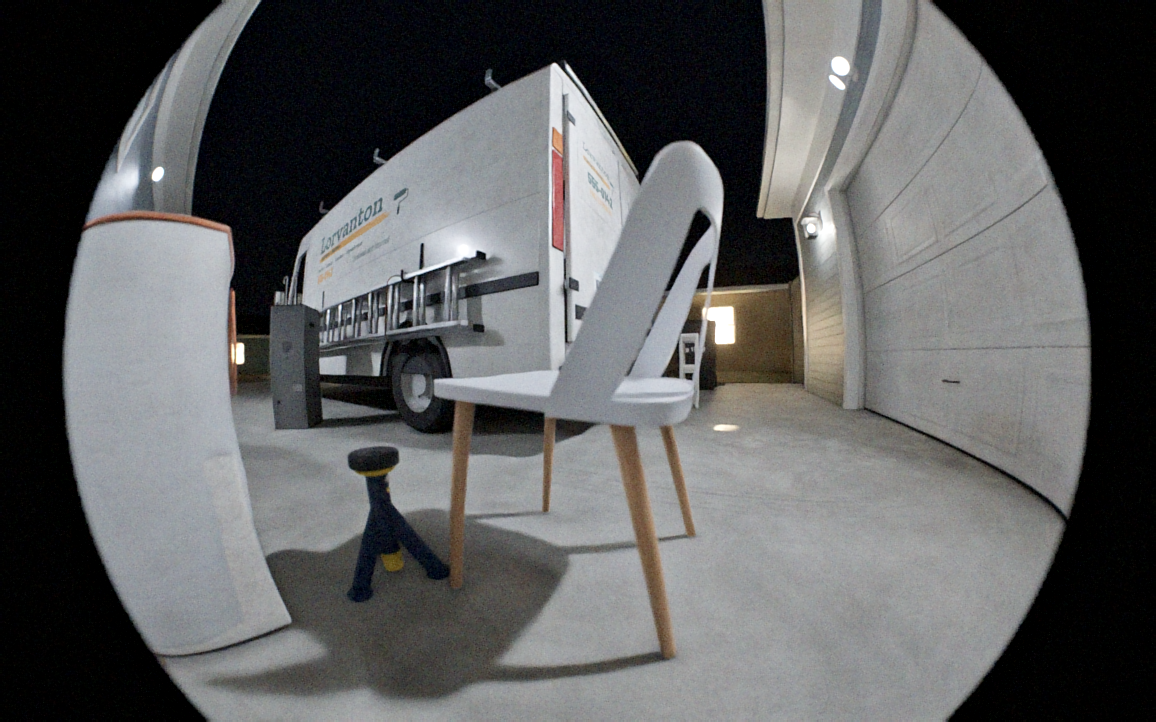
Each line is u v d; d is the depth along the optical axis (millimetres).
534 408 436
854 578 447
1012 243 388
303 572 492
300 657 266
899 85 738
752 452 1426
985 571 213
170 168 1054
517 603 526
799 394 3434
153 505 154
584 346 402
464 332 1619
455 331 1587
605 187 1950
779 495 927
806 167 2627
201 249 260
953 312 941
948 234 865
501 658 383
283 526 653
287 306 1830
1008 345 521
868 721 117
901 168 1132
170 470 200
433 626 437
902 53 493
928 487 692
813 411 2320
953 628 163
